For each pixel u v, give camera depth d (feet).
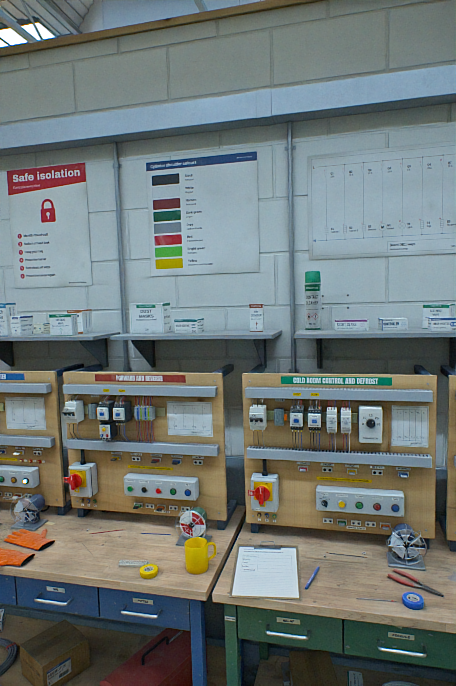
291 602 4.908
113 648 7.474
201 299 7.067
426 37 6.007
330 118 6.375
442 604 4.803
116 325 7.443
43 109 7.360
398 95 5.852
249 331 6.633
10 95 7.470
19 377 6.925
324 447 5.959
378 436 5.641
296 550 5.879
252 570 5.472
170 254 7.098
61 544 6.221
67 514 7.094
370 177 6.322
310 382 5.915
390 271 6.393
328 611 4.814
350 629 4.900
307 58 6.369
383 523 5.860
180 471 6.466
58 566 5.705
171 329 7.229
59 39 7.138
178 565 5.648
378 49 6.152
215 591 5.127
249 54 6.544
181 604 5.341
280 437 6.081
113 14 34.200
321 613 4.834
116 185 7.116
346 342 6.629
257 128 6.619
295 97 6.143
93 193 7.305
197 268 7.021
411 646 4.767
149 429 6.512
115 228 7.280
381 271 6.422
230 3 32.185
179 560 5.755
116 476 6.710
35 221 7.581
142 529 6.560
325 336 5.876
